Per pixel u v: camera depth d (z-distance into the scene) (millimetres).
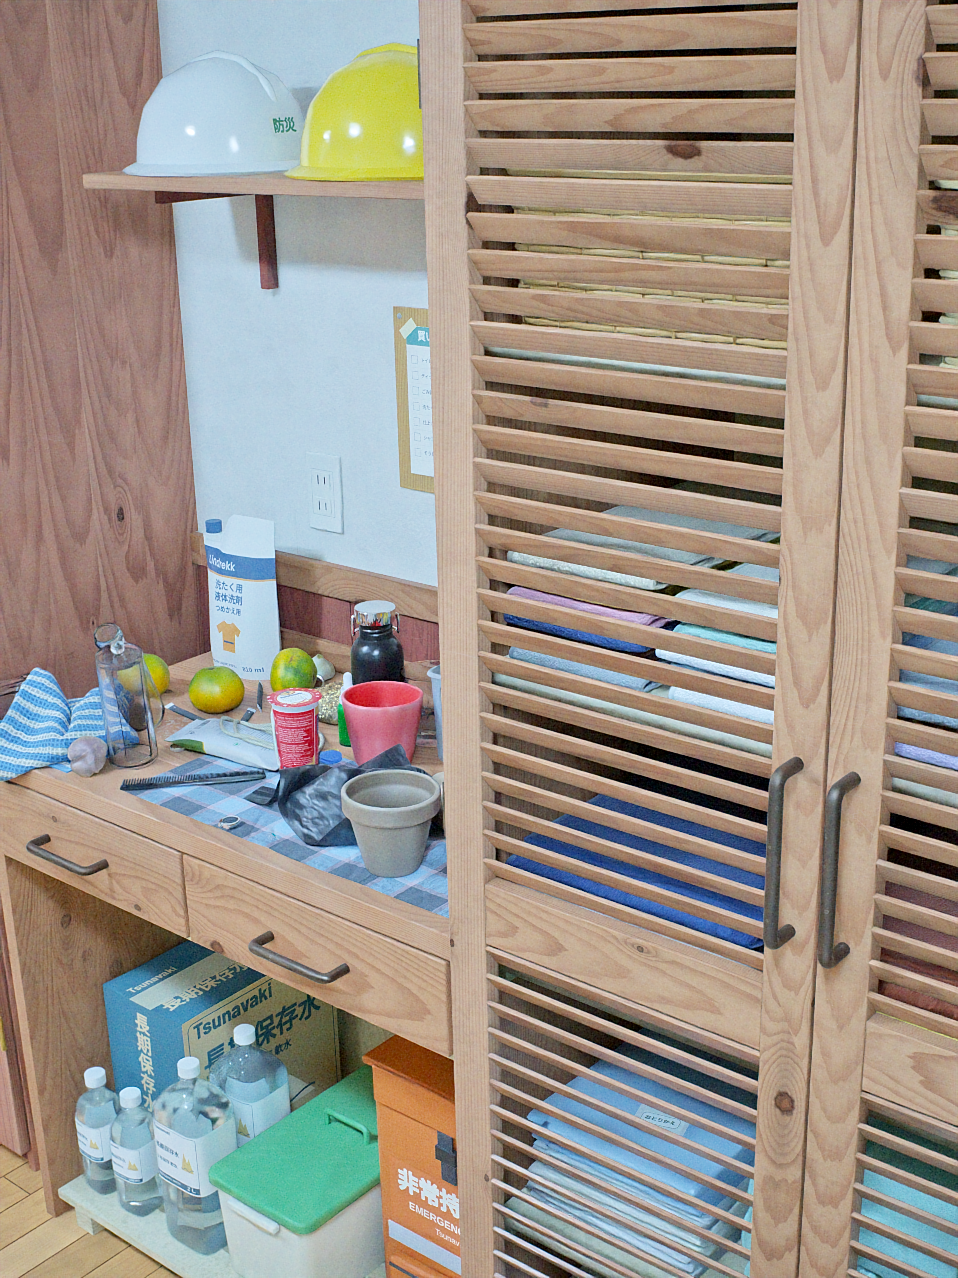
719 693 1434
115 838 2127
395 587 2416
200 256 2518
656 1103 1601
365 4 2178
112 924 2555
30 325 2369
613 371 1401
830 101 1206
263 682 2511
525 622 1630
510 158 1419
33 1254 2500
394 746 2099
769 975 1467
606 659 1496
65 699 2304
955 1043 1378
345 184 1943
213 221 2478
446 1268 2218
